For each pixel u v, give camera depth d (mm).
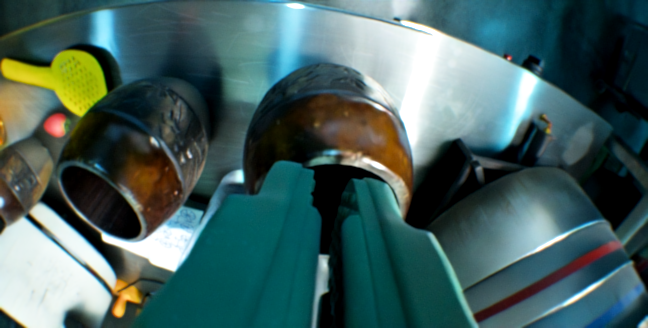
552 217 248
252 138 102
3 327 103
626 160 325
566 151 409
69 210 290
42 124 188
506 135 396
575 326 140
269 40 155
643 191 972
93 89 164
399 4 762
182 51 157
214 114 191
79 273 258
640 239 404
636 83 504
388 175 84
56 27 126
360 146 82
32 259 190
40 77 144
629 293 113
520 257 243
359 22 146
